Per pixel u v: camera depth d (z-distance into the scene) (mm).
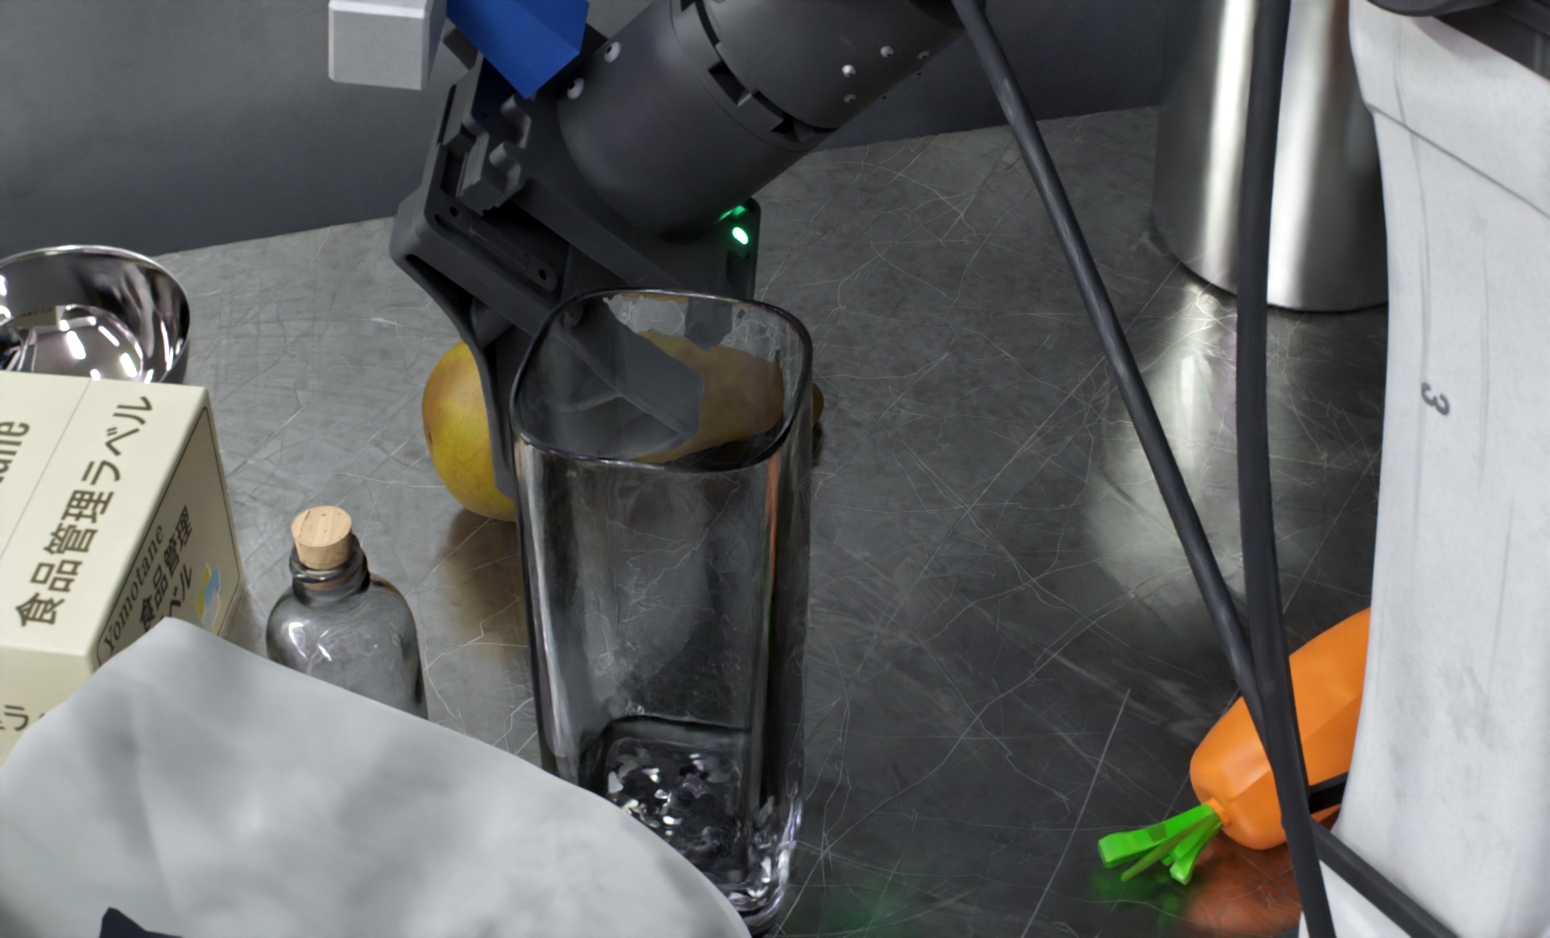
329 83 882
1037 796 659
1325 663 631
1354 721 622
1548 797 367
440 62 888
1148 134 908
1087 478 759
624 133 619
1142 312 824
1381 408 785
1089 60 963
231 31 856
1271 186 357
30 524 632
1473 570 364
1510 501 349
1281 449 770
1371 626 399
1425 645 383
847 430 777
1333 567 728
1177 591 720
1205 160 806
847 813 655
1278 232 803
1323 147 776
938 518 745
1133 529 741
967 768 668
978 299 829
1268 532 378
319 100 885
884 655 701
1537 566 347
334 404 787
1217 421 780
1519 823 371
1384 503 385
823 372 799
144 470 649
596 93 624
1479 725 373
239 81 871
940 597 719
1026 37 948
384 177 915
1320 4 741
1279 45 348
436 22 584
